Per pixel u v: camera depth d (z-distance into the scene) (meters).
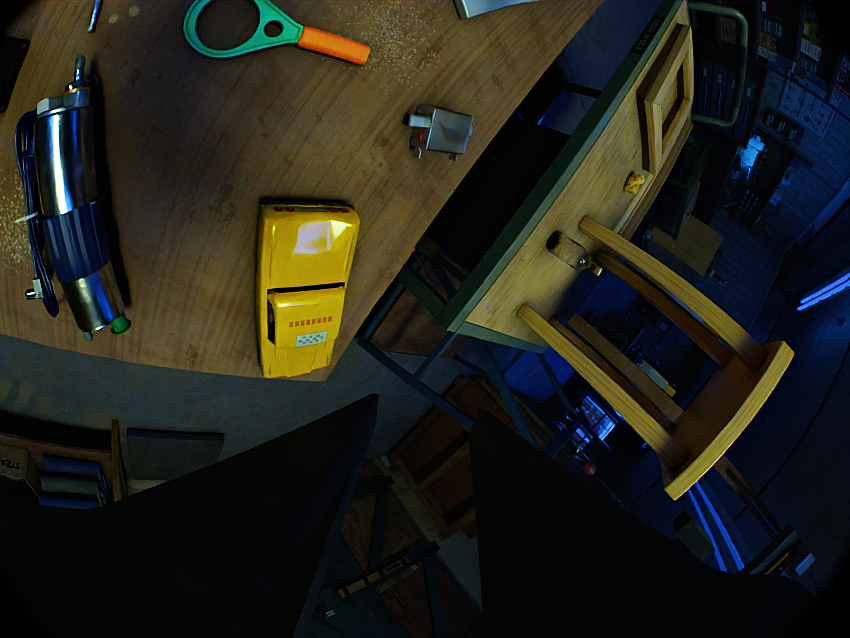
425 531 2.349
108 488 0.805
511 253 0.423
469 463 2.581
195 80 0.135
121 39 0.074
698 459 0.275
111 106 0.102
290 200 0.249
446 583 1.888
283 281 0.243
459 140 0.273
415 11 0.181
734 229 2.886
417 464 2.915
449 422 2.782
